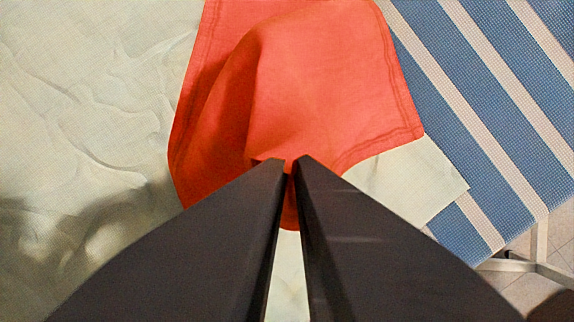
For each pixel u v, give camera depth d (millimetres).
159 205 170
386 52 164
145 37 170
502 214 169
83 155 171
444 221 169
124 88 170
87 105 171
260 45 110
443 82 169
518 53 169
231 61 123
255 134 100
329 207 58
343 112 155
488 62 169
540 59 169
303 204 76
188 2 170
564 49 168
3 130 171
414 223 168
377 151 167
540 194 169
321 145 96
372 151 166
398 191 168
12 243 171
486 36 169
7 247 171
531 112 169
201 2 170
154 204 170
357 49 148
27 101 171
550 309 995
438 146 169
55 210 171
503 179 169
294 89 102
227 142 130
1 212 171
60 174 171
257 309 65
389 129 167
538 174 169
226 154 134
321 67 133
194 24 170
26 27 171
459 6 169
